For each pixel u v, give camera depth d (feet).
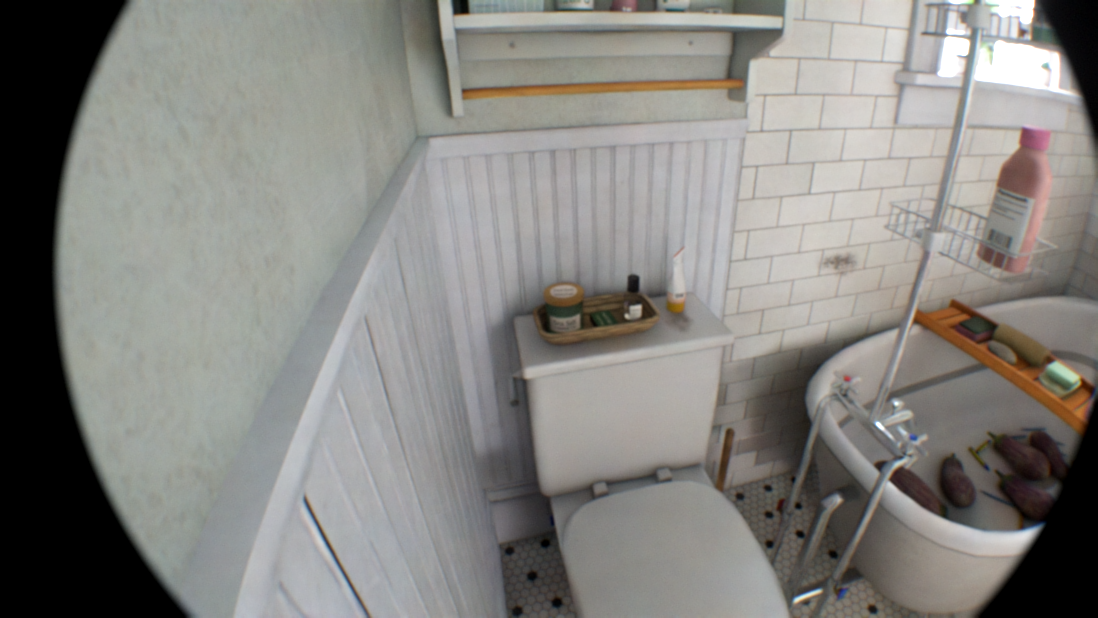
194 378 0.435
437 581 1.411
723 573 2.562
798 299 3.895
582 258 3.252
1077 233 4.691
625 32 2.659
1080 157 4.176
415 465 1.398
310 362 0.661
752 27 2.355
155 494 0.338
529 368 2.729
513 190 2.936
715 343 2.973
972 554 2.147
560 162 2.931
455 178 2.820
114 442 0.300
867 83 3.197
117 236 0.342
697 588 2.485
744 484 4.826
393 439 1.185
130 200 0.363
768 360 4.115
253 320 0.581
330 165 0.992
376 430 1.050
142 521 0.308
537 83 2.718
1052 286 4.941
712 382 3.147
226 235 0.536
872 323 4.264
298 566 0.548
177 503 0.366
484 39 2.504
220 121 0.538
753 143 3.188
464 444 2.969
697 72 2.909
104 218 0.325
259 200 0.637
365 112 1.382
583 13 2.123
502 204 2.957
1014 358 3.396
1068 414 2.757
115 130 0.341
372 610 0.777
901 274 4.091
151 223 0.393
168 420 0.381
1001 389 4.759
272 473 0.471
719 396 4.158
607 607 2.418
